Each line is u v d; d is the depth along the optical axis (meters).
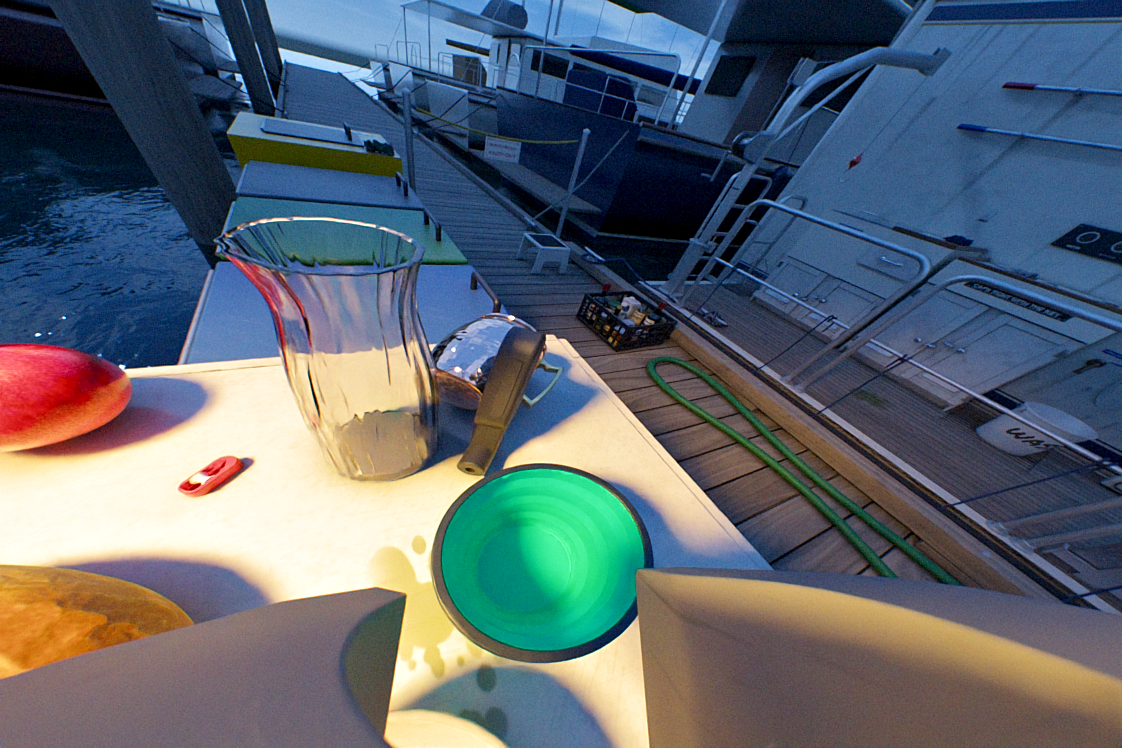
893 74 2.150
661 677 0.060
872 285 2.110
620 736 0.174
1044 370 1.907
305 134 1.324
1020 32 1.745
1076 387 1.831
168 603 0.156
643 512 0.277
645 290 2.619
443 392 0.297
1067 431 1.595
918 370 2.044
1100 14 1.564
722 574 0.053
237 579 0.192
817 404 1.790
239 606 0.184
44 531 0.192
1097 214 1.675
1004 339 1.747
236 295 0.560
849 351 1.619
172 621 0.150
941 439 1.765
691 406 1.521
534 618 0.193
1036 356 1.674
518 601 0.208
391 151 1.362
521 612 0.204
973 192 1.983
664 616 0.059
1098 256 1.690
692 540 0.266
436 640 0.188
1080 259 1.740
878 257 2.044
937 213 2.119
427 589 0.206
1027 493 1.557
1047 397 1.918
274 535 0.213
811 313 2.440
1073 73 1.649
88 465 0.223
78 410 0.207
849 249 2.168
